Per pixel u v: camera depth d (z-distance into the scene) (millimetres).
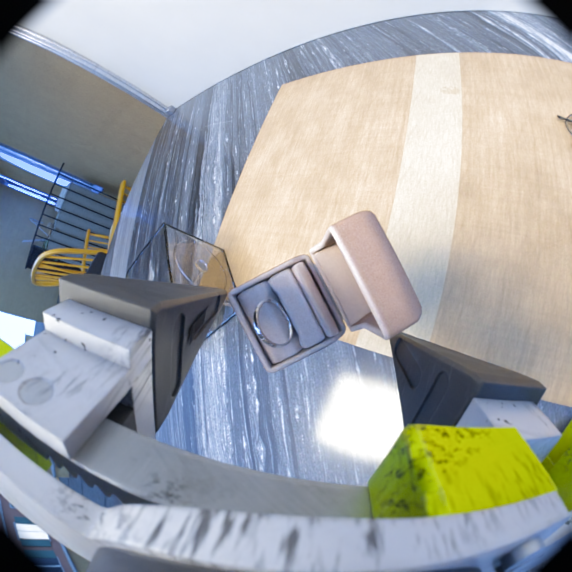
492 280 142
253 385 231
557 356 106
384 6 230
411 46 220
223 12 293
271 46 362
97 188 3026
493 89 156
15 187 4053
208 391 262
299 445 192
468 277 152
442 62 190
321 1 250
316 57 310
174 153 484
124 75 466
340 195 224
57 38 292
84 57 379
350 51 274
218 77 466
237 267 274
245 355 245
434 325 158
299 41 340
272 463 200
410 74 209
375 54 248
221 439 237
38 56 581
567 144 115
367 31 268
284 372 217
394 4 221
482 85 163
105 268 563
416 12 221
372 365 178
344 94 253
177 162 458
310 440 188
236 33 340
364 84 240
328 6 257
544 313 117
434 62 195
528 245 131
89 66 400
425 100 195
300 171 258
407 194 189
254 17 300
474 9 172
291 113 294
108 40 341
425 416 65
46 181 2975
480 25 169
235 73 447
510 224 140
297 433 196
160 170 502
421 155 188
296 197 252
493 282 141
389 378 169
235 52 388
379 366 175
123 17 284
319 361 202
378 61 238
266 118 321
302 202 246
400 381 86
